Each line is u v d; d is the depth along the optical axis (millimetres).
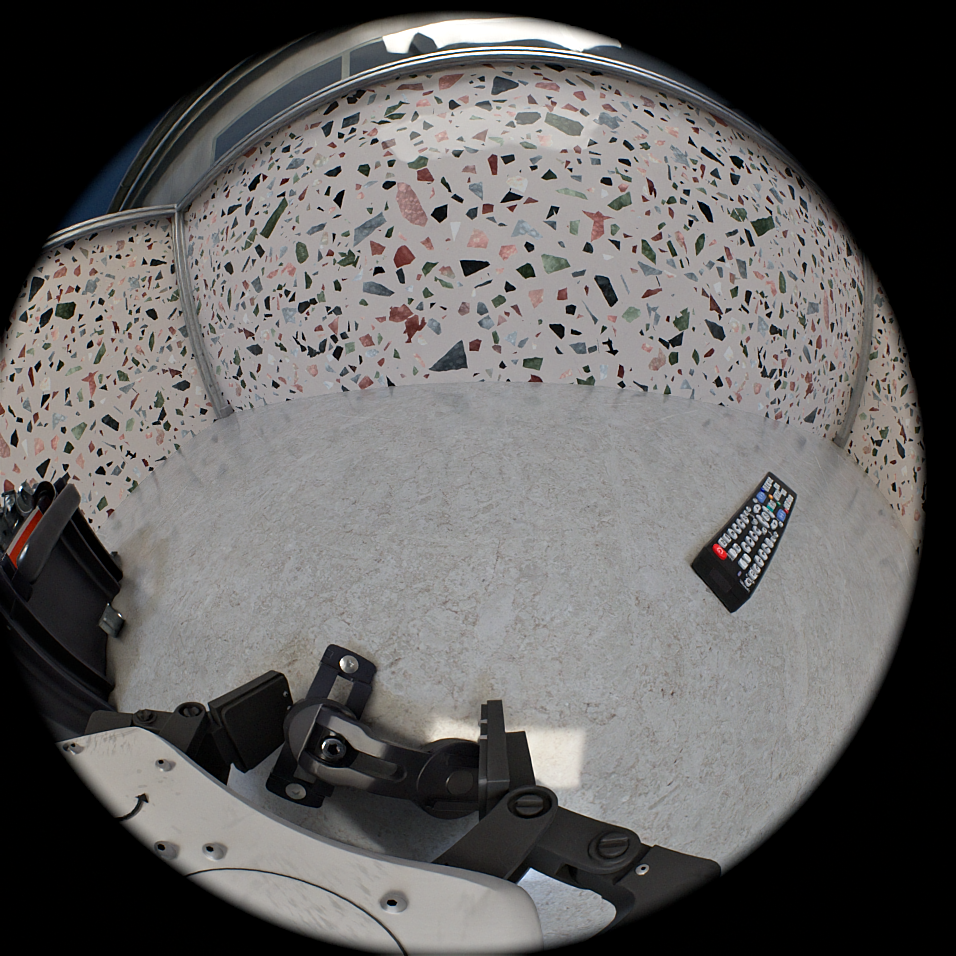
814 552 85
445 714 91
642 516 168
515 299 342
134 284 186
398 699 98
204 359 467
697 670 78
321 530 191
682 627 100
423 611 136
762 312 194
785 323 173
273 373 489
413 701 97
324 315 399
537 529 174
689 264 217
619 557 146
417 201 257
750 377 280
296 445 321
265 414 477
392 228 291
